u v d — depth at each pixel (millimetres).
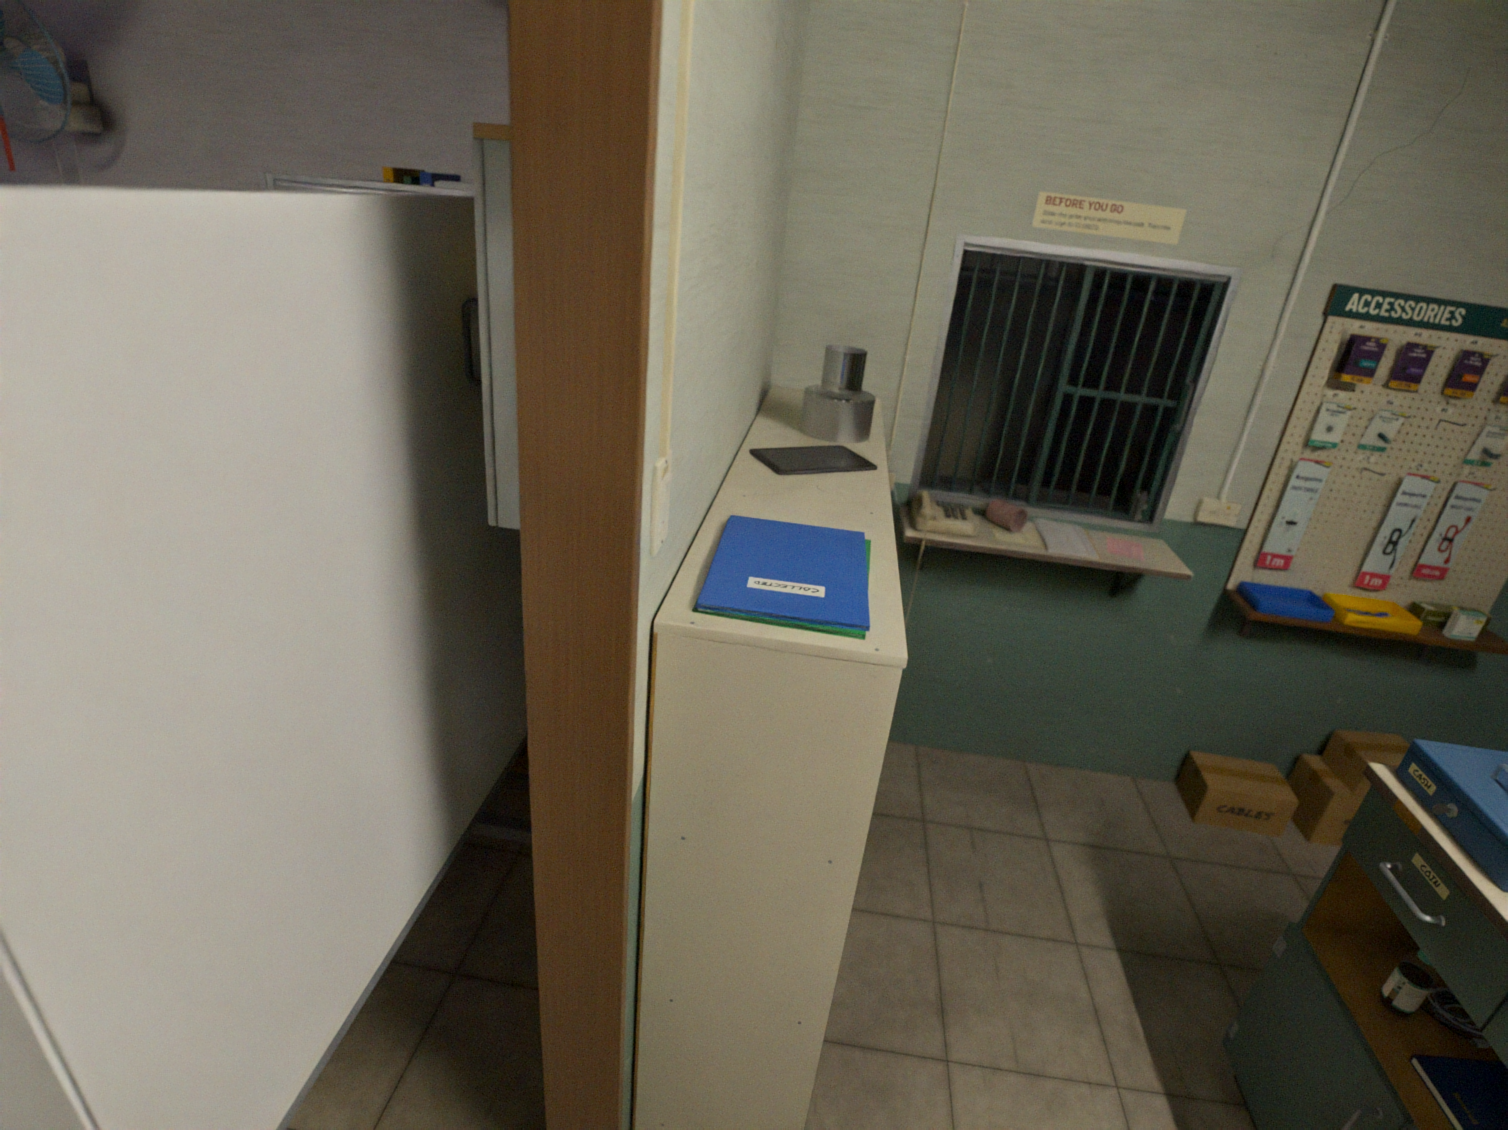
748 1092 1410
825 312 2289
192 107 2248
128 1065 644
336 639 876
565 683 938
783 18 1504
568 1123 1327
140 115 2273
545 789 1012
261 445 715
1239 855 2499
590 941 1123
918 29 1973
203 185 2339
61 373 512
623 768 982
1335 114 1936
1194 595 2514
